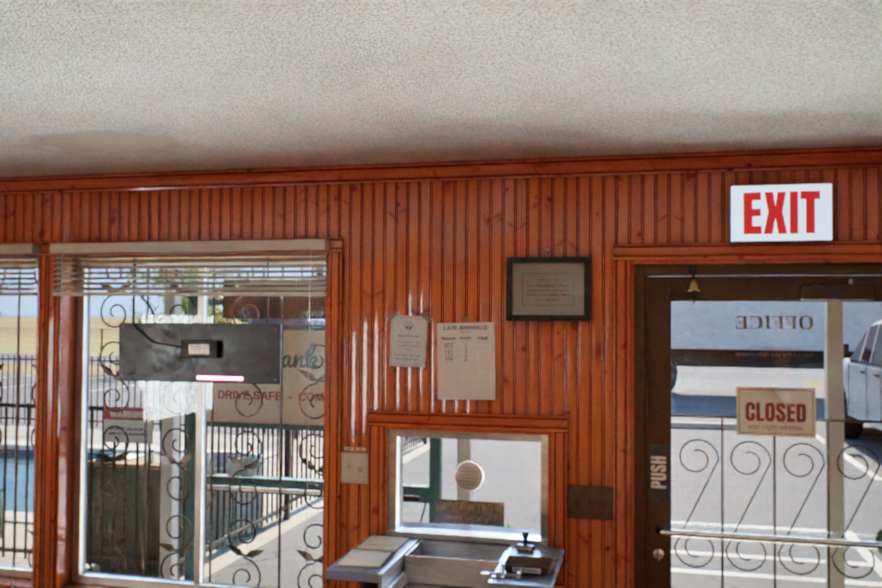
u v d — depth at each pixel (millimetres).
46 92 2252
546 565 2852
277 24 1720
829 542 2931
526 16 1665
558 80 2107
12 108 2427
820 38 1782
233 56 1932
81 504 3666
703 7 1611
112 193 3563
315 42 1830
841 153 2894
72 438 3665
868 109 2373
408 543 3145
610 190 3098
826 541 2934
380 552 2995
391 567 2868
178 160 3210
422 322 3242
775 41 1803
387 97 2279
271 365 3459
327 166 3298
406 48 1866
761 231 2933
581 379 3102
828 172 2933
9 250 3598
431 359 3234
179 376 3551
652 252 3044
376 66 2001
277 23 1714
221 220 3447
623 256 3072
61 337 3598
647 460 3123
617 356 3060
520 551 3046
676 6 1607
